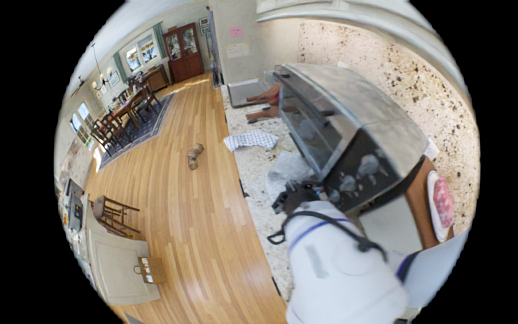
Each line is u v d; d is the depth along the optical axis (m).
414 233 0.127
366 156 0.184
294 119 0.544
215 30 0.485
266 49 0.707
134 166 1.535
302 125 0.523
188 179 1.433
